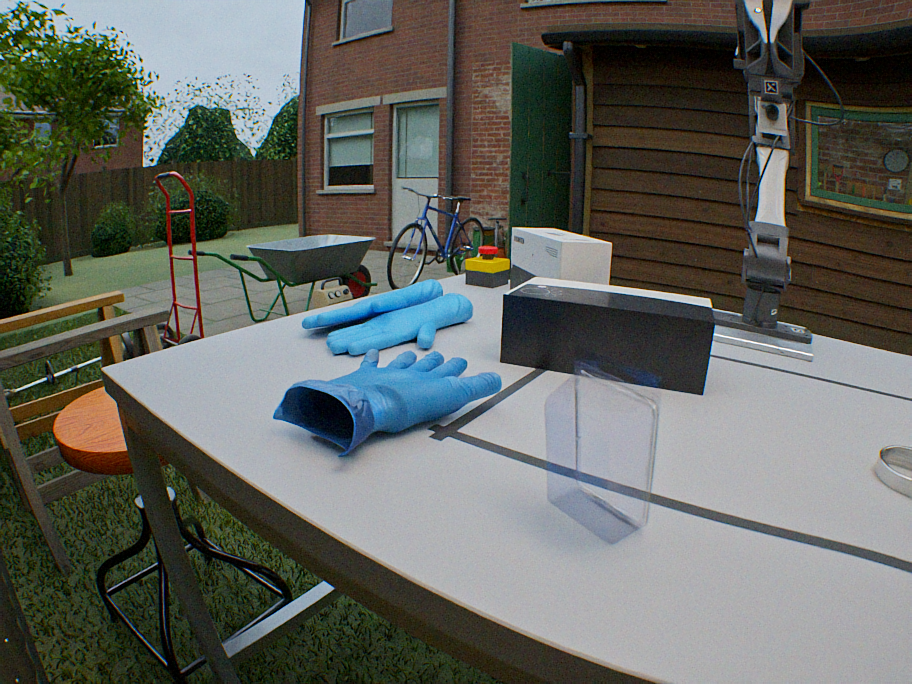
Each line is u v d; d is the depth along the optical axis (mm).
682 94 2345
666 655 201
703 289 2570
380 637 1046
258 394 505
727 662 188
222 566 1242
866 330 2053
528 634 226
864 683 165
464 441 424
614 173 2702
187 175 9505
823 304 2181
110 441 727
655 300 580
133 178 9337
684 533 296
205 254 3268
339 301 3408
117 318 1427
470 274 1066
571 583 261
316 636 1054
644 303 561
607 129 2651
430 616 266
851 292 2063
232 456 384
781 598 222
